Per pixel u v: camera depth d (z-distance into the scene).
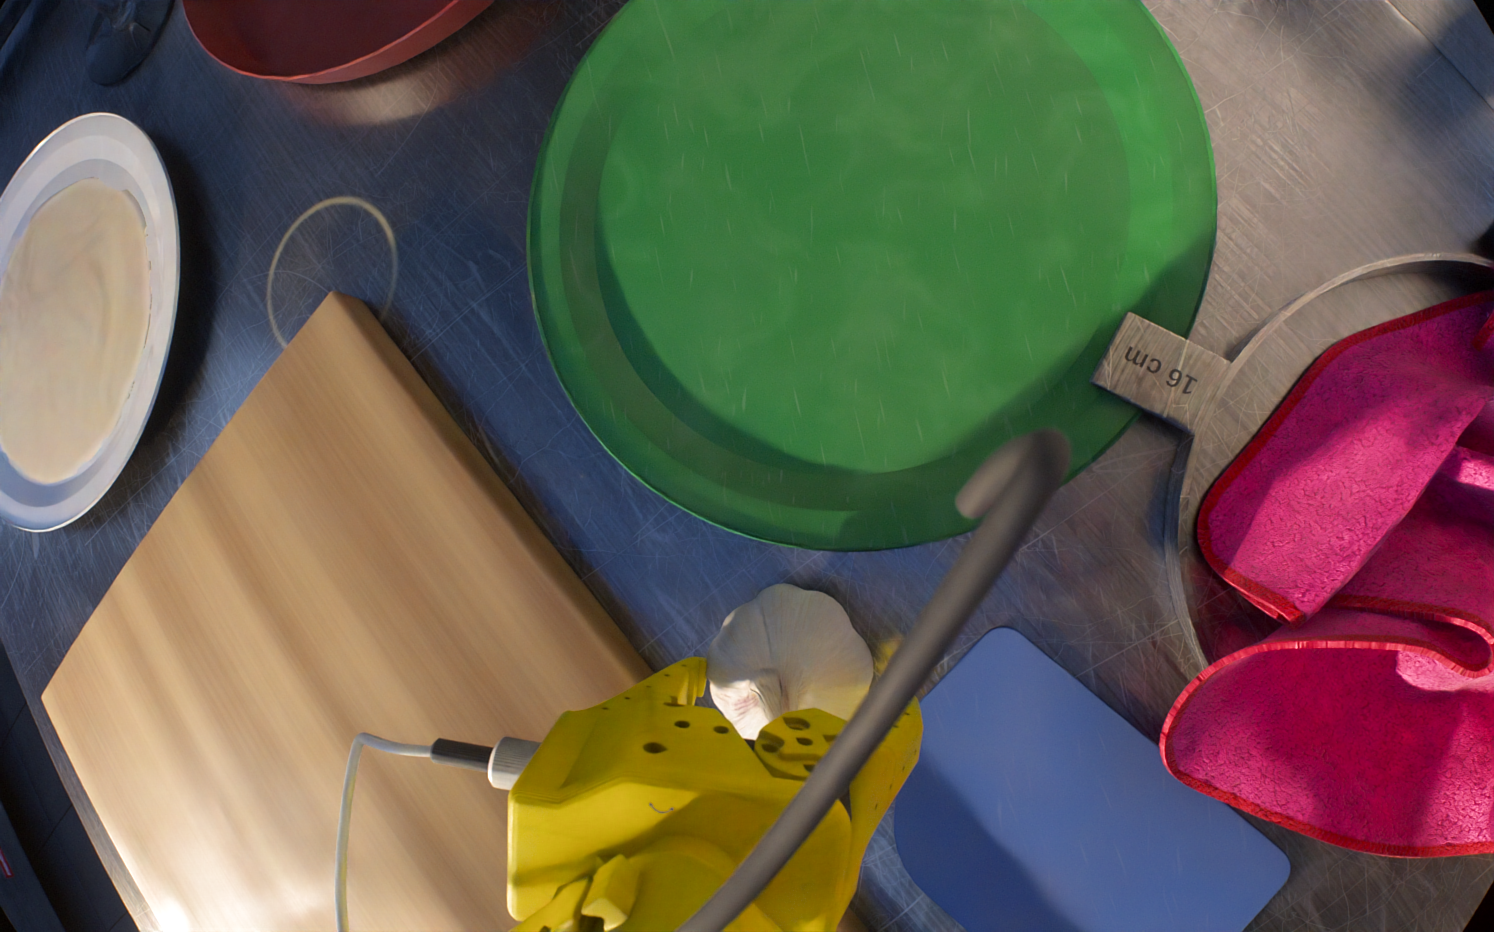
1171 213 0.212
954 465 0.229
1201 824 0.208
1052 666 0.223
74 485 0.339
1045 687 0.223
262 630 0.285
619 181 0.267
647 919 0.102
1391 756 0.190
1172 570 0.211
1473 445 0.190
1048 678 0.223
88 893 1.529
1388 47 0.204
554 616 0.251
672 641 0.258
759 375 0.250
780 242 0.250
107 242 0.345
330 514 0.278
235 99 0.333
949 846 0.227
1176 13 0.224
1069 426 0.217
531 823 0.135
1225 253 0.217
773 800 0.130
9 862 1.341
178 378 0.331
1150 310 0.213
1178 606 0.211
